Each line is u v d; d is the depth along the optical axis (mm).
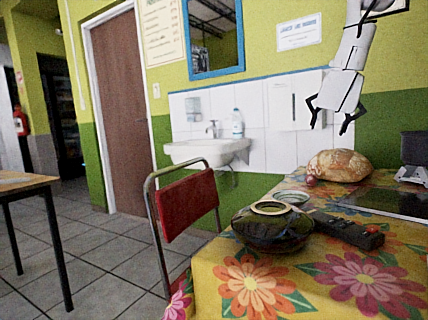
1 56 4380
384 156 1241
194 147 1384
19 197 1132
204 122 1807
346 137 1314
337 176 771
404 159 702
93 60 2534
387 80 1181
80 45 2491
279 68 1450
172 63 1883
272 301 347
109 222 2528
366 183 750
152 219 724
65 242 2161
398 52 1140
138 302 1362
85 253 1943
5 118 4175
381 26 1157
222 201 1853
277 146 1533
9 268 1817
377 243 399
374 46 1185
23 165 4115
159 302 1349
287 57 1414
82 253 1946
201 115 1801
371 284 326
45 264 1830
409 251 391
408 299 296
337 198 644
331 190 712
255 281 361
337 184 763
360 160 768
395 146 1209
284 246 378
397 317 273
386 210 525
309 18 1314
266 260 398
